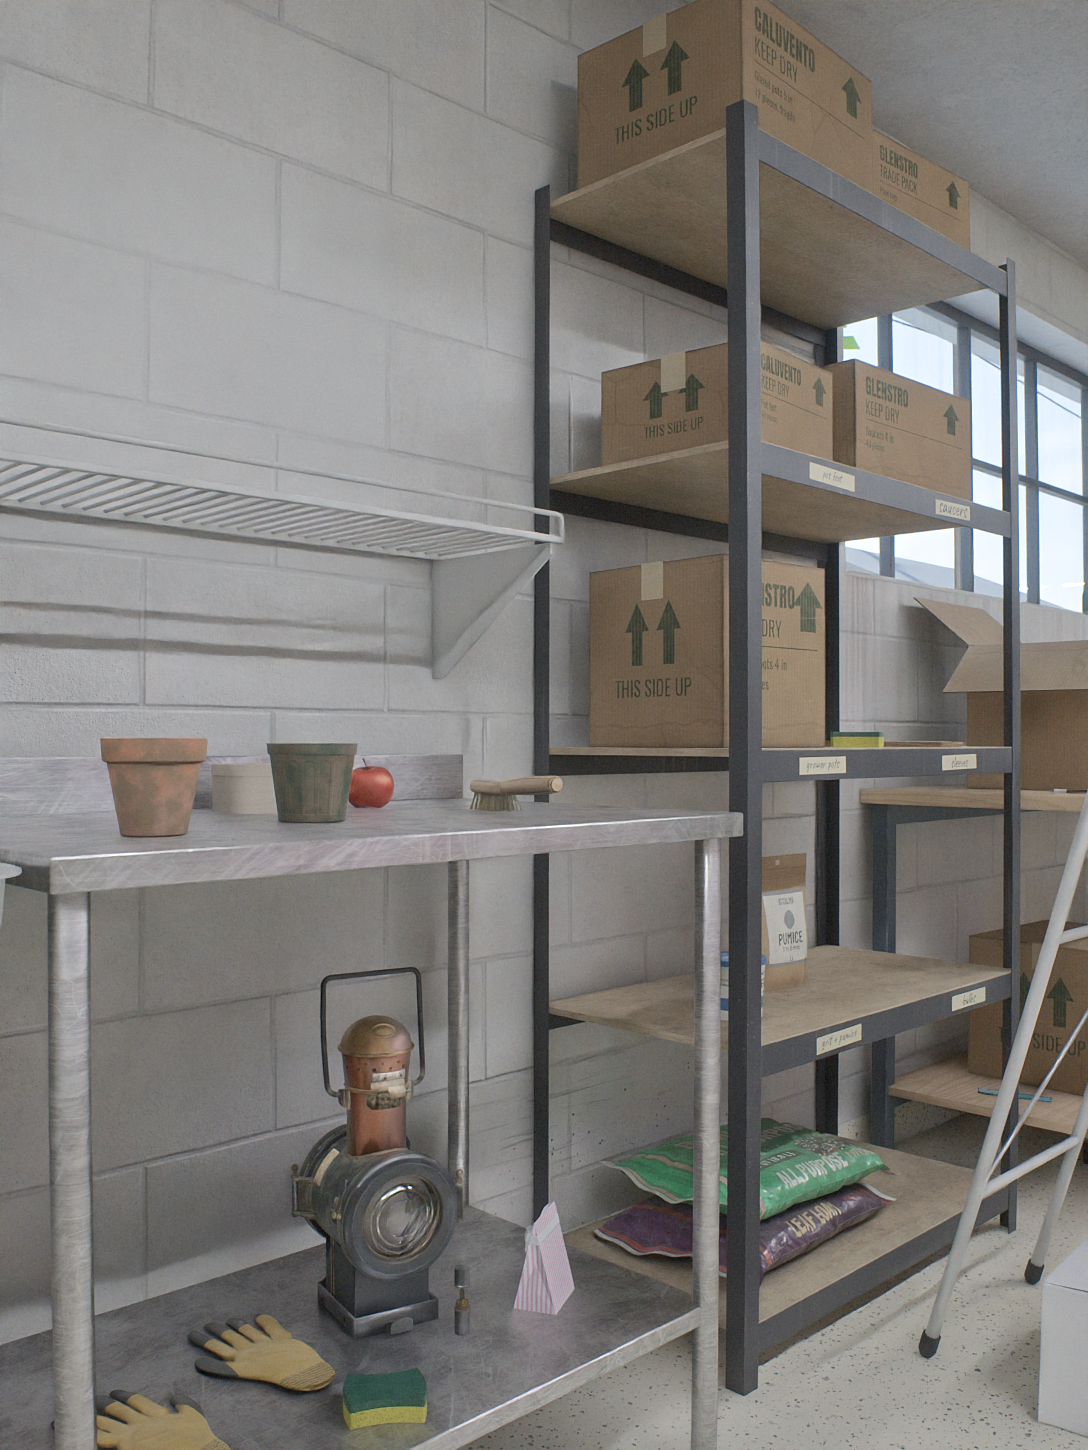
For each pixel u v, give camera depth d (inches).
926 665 122.47
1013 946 95.94
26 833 48.05
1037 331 146.27
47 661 61.96
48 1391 53.65
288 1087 71.54
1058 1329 67.92
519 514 84.48
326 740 73.56
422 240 78.75
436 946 79.24
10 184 60.58
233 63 69.27
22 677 61.08
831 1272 79.93
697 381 78.79
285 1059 71.42
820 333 109.16
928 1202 92.08
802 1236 81.03
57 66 62.18
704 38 77.00
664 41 79.14
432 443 79.26
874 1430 68.01
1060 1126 100.87
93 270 63.62
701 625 76.96
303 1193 62.32
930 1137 119.72
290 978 71.71
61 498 59.41
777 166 75.02
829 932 109.11
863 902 114.20
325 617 73.56
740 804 72.60
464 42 81.26
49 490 57.63
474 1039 81.40
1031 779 110.05
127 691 64.92
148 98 65.69
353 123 75.04
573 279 88.26
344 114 74.57
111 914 64.21
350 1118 61.30
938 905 123.92
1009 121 115.54
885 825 112.39
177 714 66.91
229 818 57.80
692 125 77.64
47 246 61.92
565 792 87.38
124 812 46.58
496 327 83.12
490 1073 82.35
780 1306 75.09
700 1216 62.65
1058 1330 67.92
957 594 127.02
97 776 62.04
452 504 80.38
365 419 75.63
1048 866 141.81
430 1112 78.80
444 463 79.94
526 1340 59.08
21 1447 49.16
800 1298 76.16
